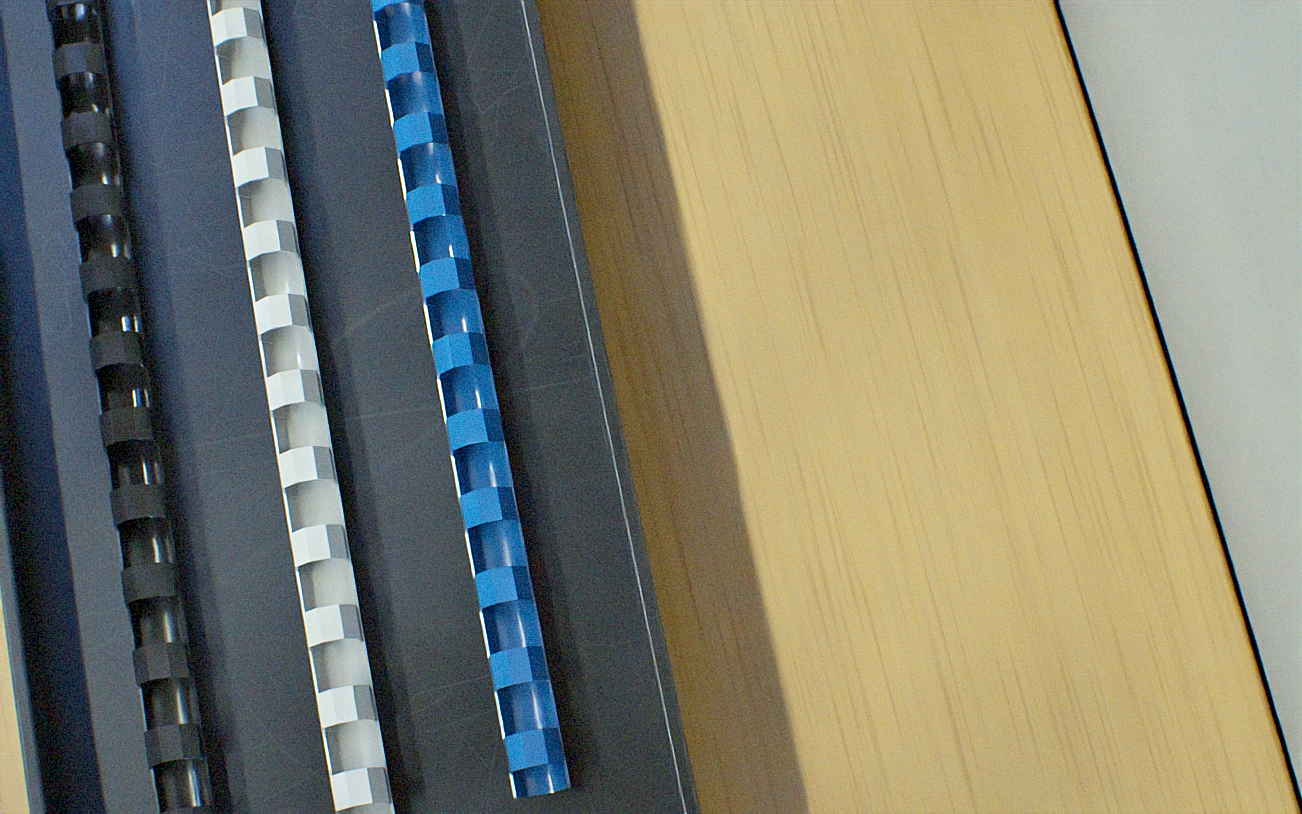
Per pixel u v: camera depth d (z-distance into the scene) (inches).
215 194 16.69
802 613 16.03
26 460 16.13
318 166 16.75
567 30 17.23
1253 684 15.90
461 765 15.56
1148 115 15.71
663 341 16.56
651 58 17.17
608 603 15.88
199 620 15.83
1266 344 14.35
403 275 16.52
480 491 15.70
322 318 16.43
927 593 16.07
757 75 17.14
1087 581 16.10
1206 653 15.96
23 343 16.37
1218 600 16.06
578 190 16.88
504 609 15.84
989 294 16.67
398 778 15.54
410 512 16.05
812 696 15.87
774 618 16.01
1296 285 13.56
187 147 16.79
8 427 16.20
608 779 15.54
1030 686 15.89
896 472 16.31
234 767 15.55
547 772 15.53
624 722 15.65
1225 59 13.89
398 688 15.71
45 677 15.71
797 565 16.12
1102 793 15.69
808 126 17.03
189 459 16.14
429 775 15.54
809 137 17.00
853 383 16.48
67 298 16.46
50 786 15.32
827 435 16.38
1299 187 13.14
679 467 16.31
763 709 15.84
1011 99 17.10
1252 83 13.52
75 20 17.05
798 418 16.41
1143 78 15.63
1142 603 16.06
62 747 15.58
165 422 16.21
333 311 16.45
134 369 16.29
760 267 16.72
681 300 16.65
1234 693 15.88
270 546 15.97
